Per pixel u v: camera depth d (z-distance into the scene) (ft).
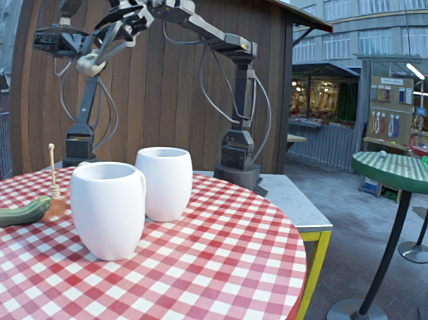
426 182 2.398
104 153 5.460
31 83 4.299
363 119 12.828
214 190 1.939
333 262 6.499
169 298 0.780
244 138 2.460
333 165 18.432
